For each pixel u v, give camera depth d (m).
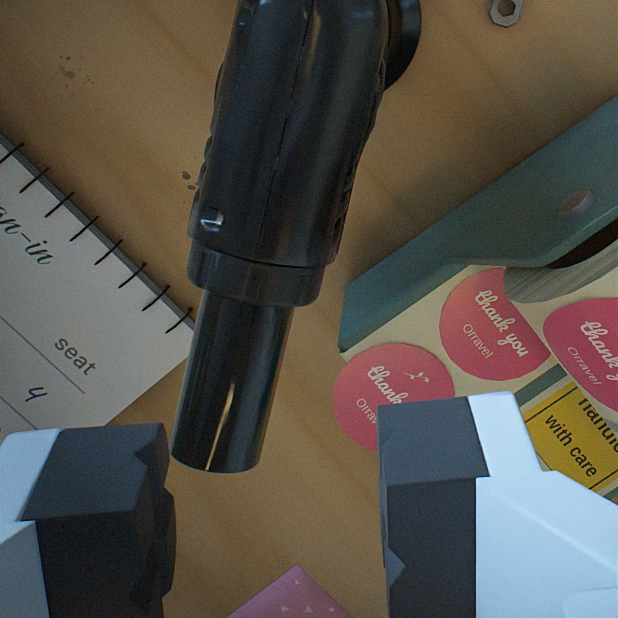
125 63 0.368
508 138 0.387
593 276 0.277
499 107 0.384
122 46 0.366
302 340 0.403
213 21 0.366
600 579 0.078
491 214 0.354
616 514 0.083
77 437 0.096
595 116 0.373
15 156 0.367
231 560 0.427
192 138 0.377
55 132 0.372
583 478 0.370
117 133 0.374
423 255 0.363
